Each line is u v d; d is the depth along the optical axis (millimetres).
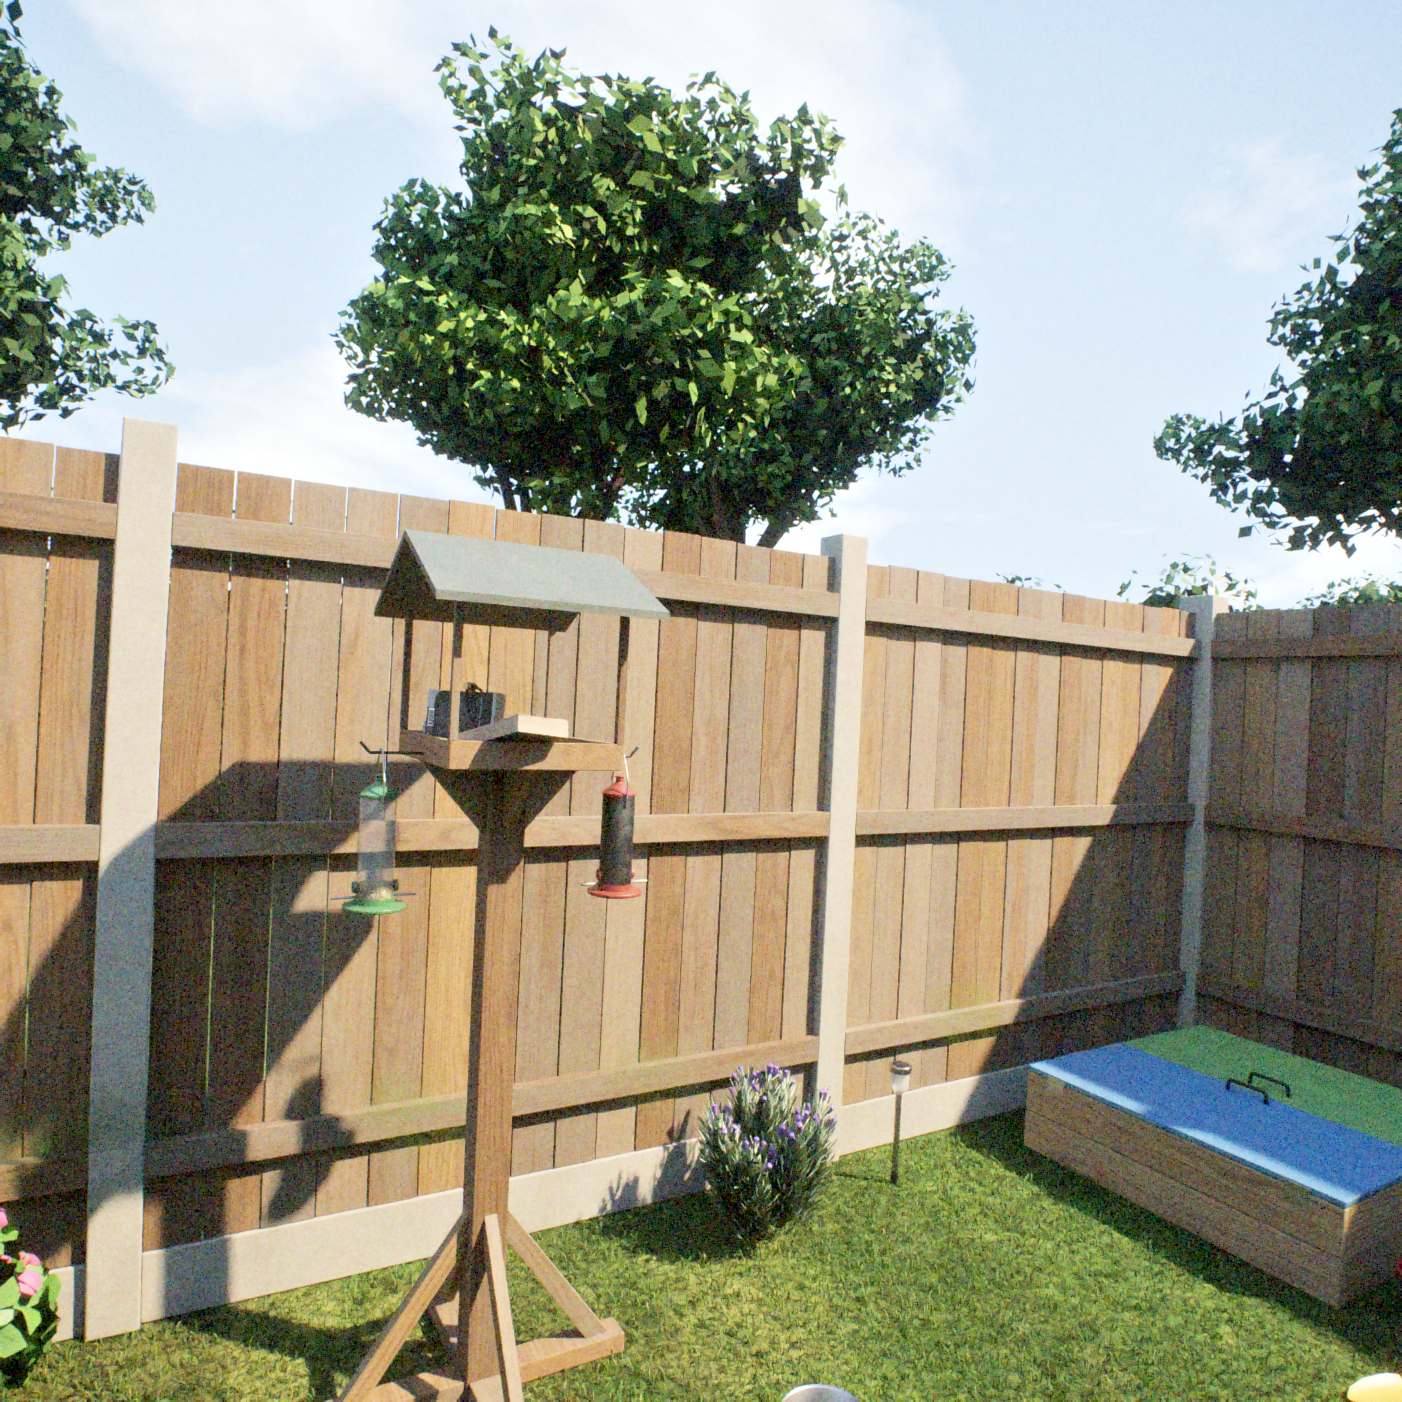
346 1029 2105
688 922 2545
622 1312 2036
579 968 2384
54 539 1811
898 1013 2925
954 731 3028
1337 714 3230
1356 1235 2156
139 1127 1872
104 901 1838
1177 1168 2487
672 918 2517
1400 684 3062
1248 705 3506
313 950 2065
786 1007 2709
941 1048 3024
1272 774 3416
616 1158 2438
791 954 2715
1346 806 3187
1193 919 3620
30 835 1774
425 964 2189
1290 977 3319
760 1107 2352
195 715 1942
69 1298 1830
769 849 2674
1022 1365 1898
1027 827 3160
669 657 2500
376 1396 1689
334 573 2075
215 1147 1942
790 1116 2476
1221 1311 2112
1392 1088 2832
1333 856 3218
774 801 2680
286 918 2036
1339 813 3209
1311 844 3284
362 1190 2125
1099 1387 1845
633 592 1730
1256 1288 2204
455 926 2226
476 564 1630
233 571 1976
